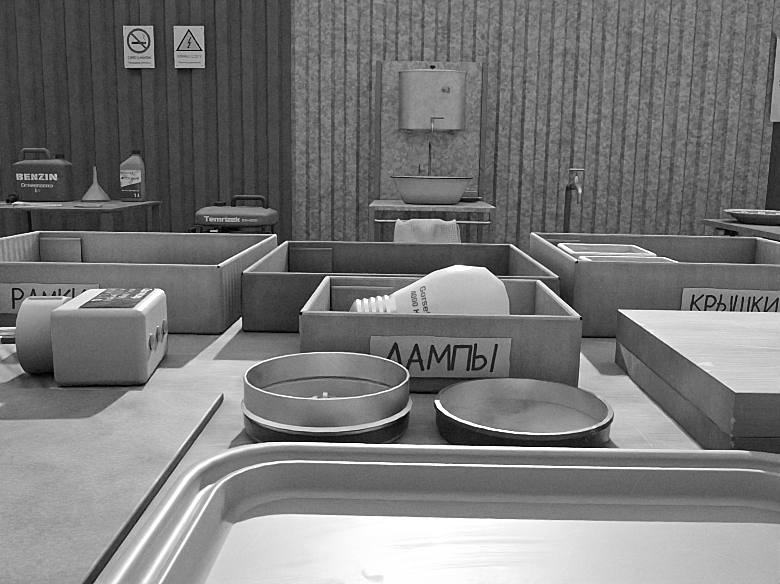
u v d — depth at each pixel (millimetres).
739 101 3510
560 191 3624
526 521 204
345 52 3517
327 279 408
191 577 170
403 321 317
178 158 3618
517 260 560
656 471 218
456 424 258
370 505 212
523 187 3606
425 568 179
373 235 2989
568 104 3548
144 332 324
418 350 318
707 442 261
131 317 320
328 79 3534
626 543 192
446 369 319
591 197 3626
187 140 3620
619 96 3536
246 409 266
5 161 3639
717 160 3580
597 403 286
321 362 308
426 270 604
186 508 196
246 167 3620
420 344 318
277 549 187
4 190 3665
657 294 427
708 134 3541
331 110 3562
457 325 317
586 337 435
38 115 3612
